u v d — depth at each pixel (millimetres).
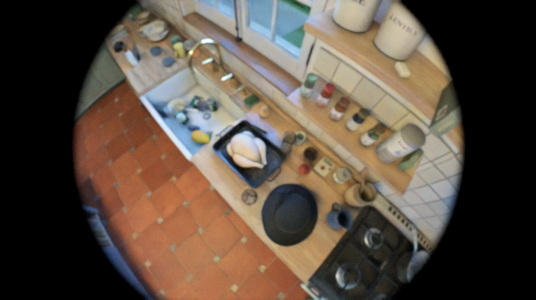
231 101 1256
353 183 1008
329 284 818
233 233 1664
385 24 325
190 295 1402
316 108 659
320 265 849
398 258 840
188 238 1614
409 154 575
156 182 1813
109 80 2099
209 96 1525
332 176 1019
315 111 653
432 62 383
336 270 848
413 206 800
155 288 1388
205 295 1416
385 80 354
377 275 838
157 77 1257
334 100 681
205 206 1751
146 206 1702
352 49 364
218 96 1397
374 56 360
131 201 1707
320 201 955
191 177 1863
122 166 1853
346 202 960
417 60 375
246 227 1695
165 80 1301
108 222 1589
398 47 328
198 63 1334
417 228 872
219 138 1005
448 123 246
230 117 1448
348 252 888
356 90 648
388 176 562
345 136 616
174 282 1436
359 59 367
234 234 1661
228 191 949
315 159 1006
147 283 1396
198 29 1176
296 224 762
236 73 1241
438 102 317
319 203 951
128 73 1267
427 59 385
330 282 823
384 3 387
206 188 1826
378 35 354
